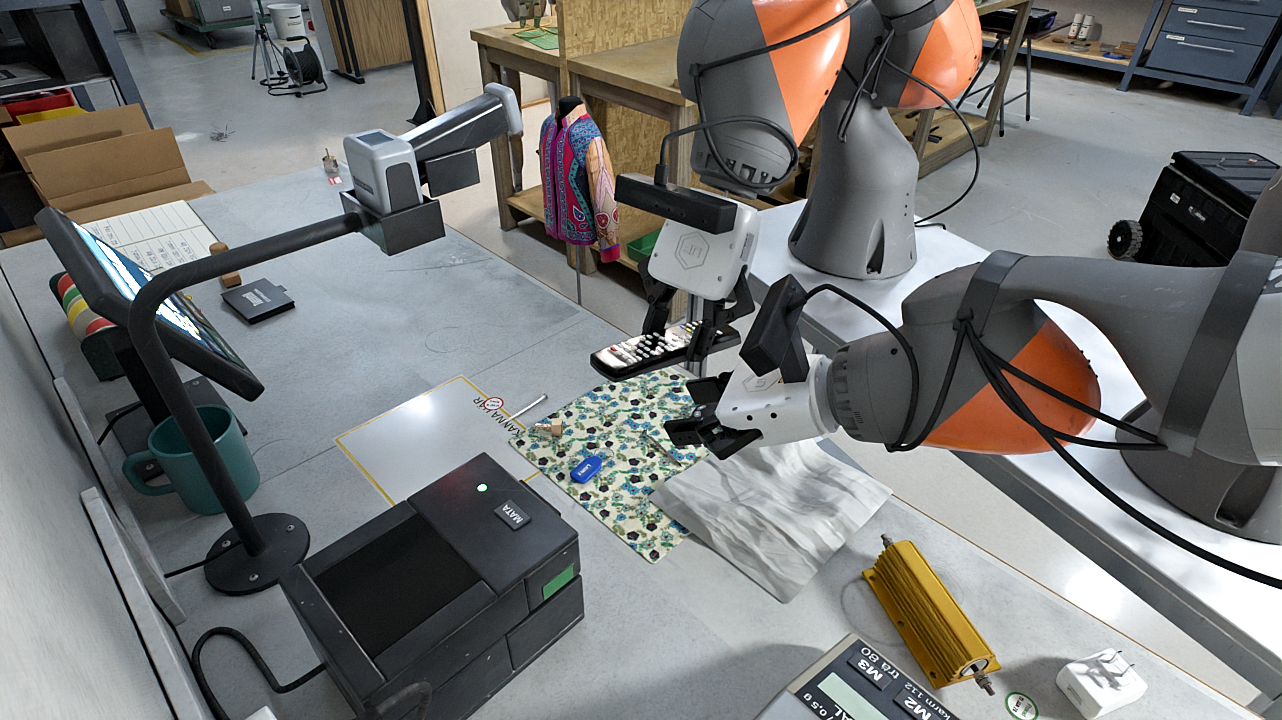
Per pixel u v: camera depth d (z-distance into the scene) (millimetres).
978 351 524
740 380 706
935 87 1047
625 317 2697
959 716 594
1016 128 4554
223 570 693
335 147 4126
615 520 759
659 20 2662
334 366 975
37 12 1759
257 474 792
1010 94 5184
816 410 639
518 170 3442
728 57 639
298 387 936
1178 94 5240
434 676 519
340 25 5056
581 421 886
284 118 4535
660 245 732
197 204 1394
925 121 3511
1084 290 486
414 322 1065
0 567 260
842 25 639
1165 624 1660
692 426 711
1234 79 4806
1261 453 429
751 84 644
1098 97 5151
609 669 624
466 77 4412
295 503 774
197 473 719
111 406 901
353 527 748
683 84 688
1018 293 520
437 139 638
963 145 4068
